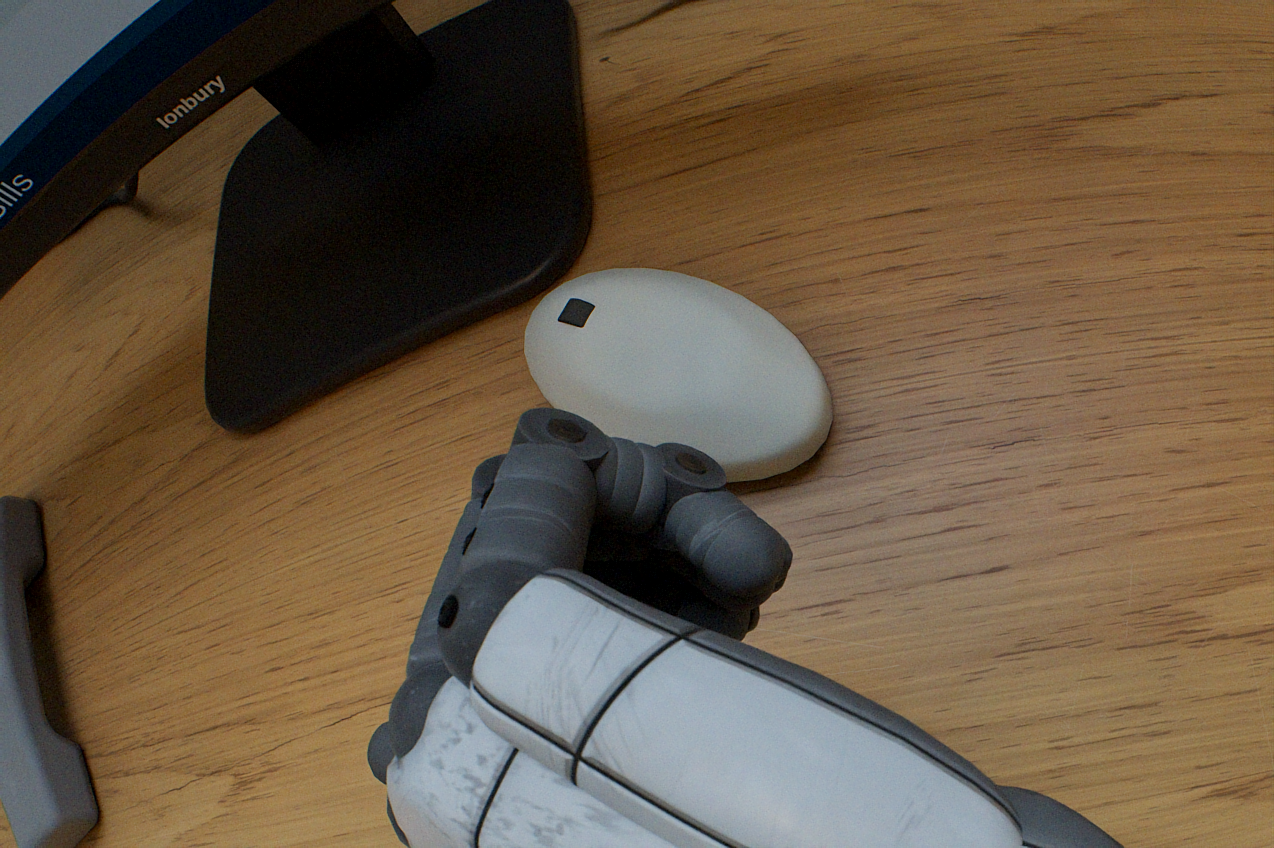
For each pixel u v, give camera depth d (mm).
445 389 232
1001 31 226
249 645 235
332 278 219
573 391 205
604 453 102
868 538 232
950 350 230
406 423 232
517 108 217
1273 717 233
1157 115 227
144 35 93
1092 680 233
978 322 230
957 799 83
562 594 74
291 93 185
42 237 126
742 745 76
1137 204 228
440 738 80
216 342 220
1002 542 232
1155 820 234
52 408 233
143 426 233
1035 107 227
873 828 79
